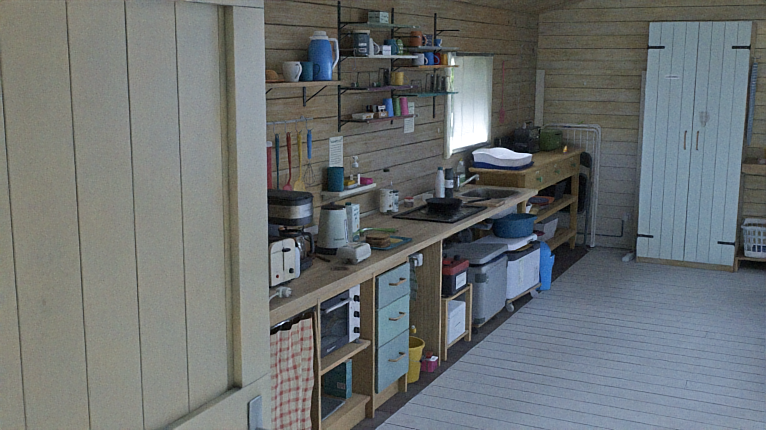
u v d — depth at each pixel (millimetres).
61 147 1105
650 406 4293
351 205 4370
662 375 4717
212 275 1420
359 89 4645
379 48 4830
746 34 6675
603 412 4216
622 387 4540
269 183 4027
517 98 7539
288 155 4168
